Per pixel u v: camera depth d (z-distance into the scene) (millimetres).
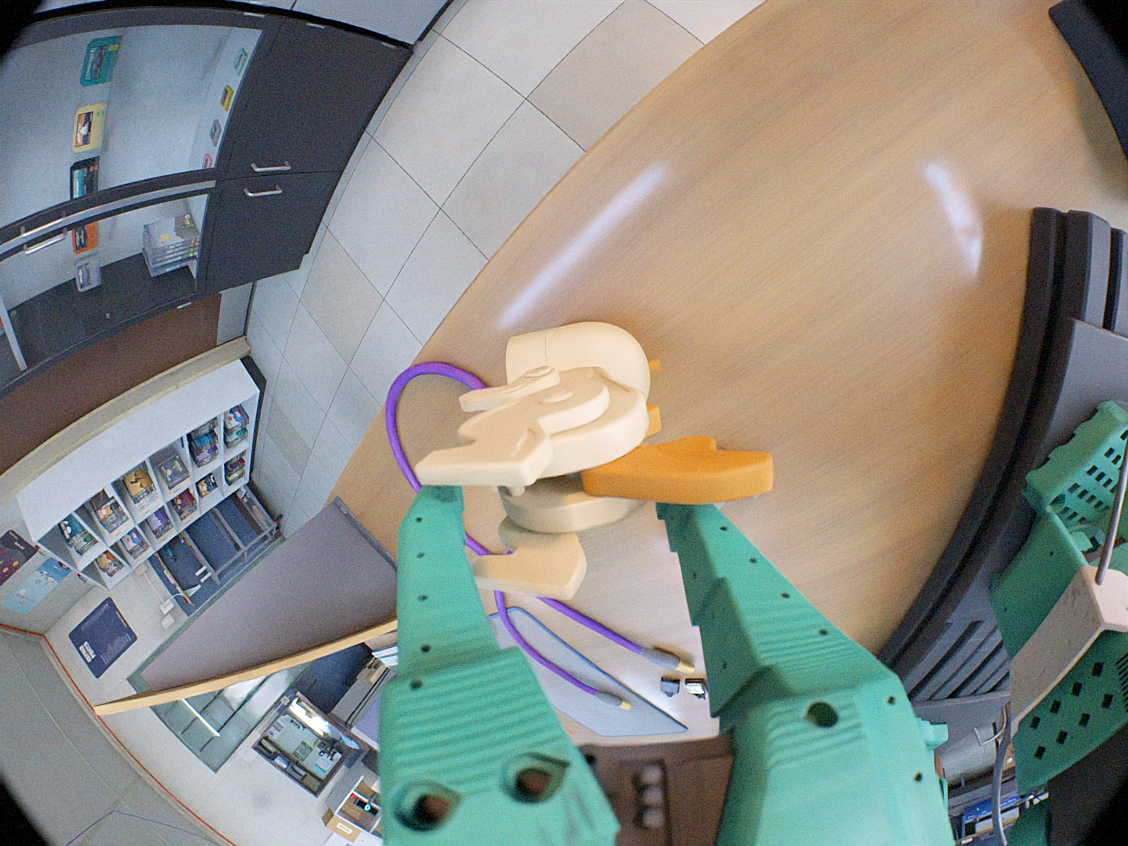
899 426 137
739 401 165
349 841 1655
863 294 123
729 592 60
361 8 495
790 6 78
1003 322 96
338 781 1996
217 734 3147
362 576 335
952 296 105
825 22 76
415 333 1254
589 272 165
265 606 254
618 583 248
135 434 1138
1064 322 61
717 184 128
